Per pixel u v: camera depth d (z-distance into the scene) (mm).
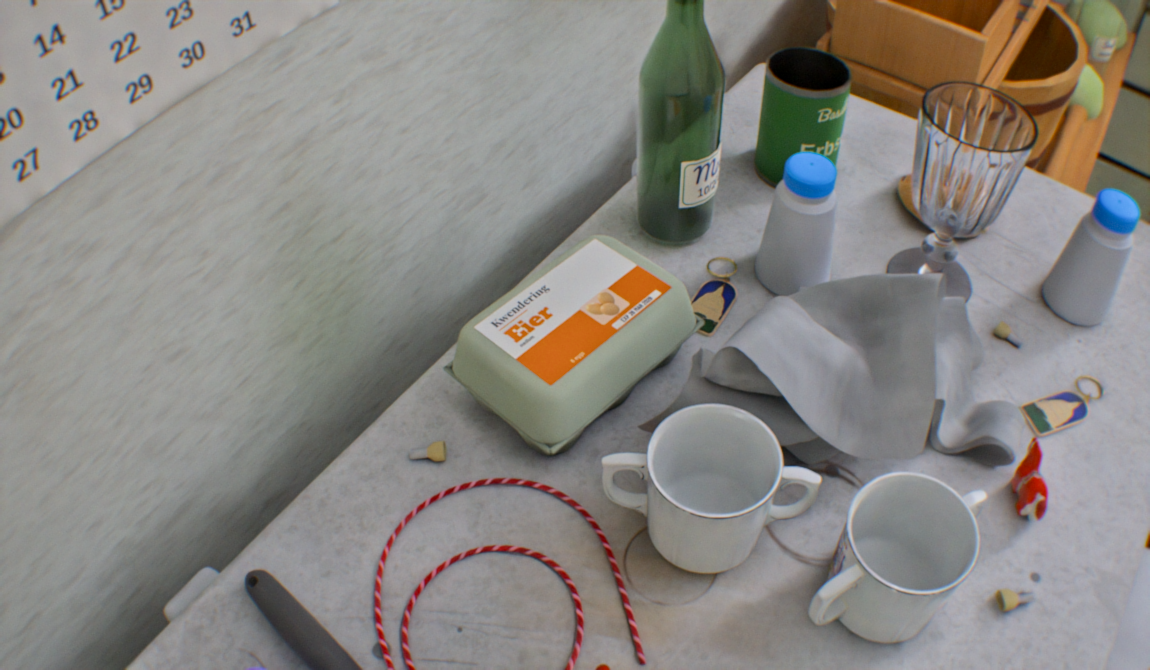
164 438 603
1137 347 651
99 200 475
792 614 526
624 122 961
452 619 532
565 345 579
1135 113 1612
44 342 482
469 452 613
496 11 699
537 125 826
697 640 518
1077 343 656
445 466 606
